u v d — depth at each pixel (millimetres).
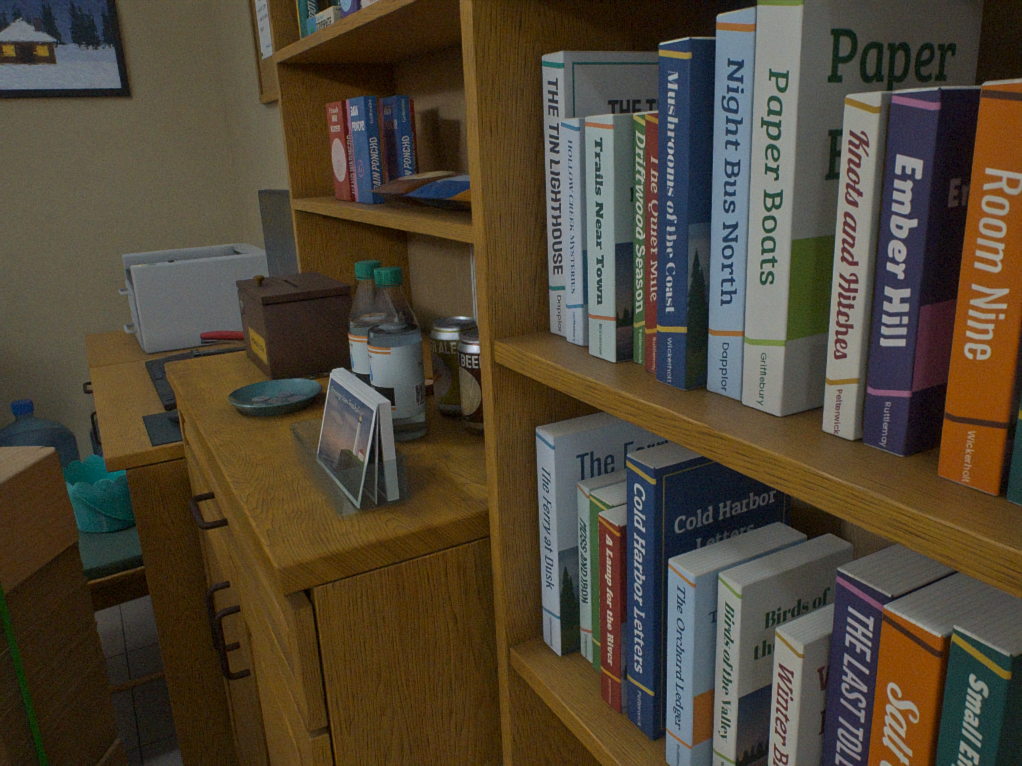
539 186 675
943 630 395
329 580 724
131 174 2834
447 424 1030
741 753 574
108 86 2729
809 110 424
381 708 781
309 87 1401
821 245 451
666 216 509
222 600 1332
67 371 2881
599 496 676
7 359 2785
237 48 2599
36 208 2723
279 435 1019
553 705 709
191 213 2954
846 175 402
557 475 703
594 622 719
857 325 412
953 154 368
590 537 706
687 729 588
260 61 2314
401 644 775
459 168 1293
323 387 1216
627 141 557
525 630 779
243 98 2649
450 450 943
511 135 653
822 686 488
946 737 398
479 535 789
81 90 2691
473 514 781
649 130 524
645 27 688
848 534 725
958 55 469
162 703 1932
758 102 440
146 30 2755
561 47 656
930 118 360
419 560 763
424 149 1402
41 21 2600
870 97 383
